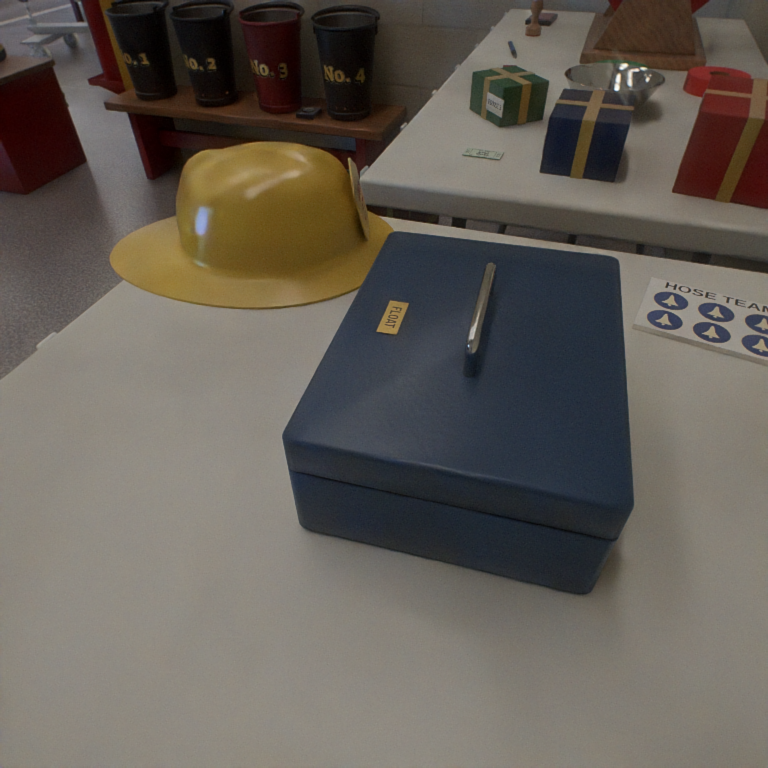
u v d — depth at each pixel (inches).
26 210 93.97
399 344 14.69
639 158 32.26
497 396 13.22
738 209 27.51
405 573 13.90
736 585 13.52
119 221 90.50
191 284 22.87
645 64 45.18
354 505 13.35
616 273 16.97
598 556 12.12
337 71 79.18
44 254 83.29
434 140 34.85
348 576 13.87
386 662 12.37
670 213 27.34
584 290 16.34
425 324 15.30
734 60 46.67
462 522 12.63
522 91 35.19
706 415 17.58
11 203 96.01
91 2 96.78
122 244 25.75
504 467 11.69
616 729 11.35
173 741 11.34
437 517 12.76
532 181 30.27
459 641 12.68
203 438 17.26
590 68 39.25
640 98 35.66
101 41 100.77
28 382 19.26
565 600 13.32
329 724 11.51
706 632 12.72
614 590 13.48
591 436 12.27
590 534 11.69
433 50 82.58
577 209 28.23
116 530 14.94
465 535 12.94
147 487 15.94
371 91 83.75
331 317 21.67
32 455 16.88
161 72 90.80
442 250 18.13
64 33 169.54
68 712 11.76
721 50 49.03
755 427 17.18
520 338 14.78
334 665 12.35
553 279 16.79
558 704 11.70
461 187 29.88
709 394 18.25
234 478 16.12
